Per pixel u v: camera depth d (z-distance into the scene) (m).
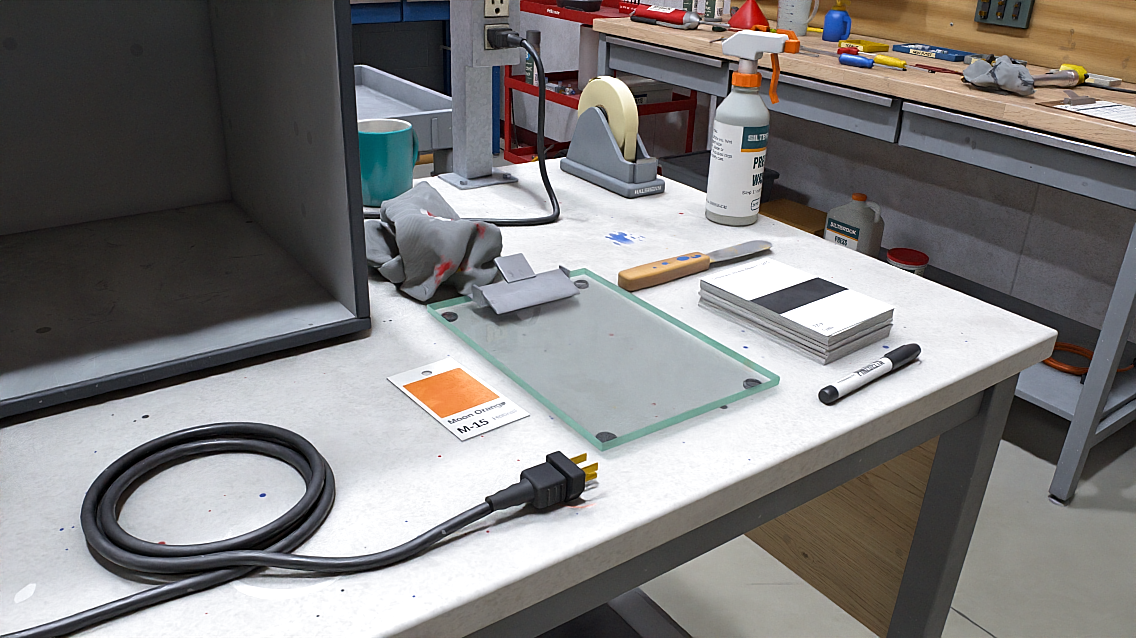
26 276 0.800
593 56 3.832
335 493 0.557
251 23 0.813
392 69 4.829
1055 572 1.838
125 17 0.889
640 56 2.963
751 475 0.598
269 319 0.736
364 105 2.117
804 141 3.358
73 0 0.856
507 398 0.671
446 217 0.882
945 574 0.932
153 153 0.956
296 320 0.737
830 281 0.916
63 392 0.622
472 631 0.490
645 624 1.403
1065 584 1.804
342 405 0.655
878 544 1.053
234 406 0.647
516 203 1.116
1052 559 1.877
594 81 1.185
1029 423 2.400
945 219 2.932
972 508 0.906
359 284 0.733
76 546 0.500
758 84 1.012
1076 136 1.817
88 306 0.746
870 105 2.259
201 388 0.669
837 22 2.738
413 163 1.145
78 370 0.645
